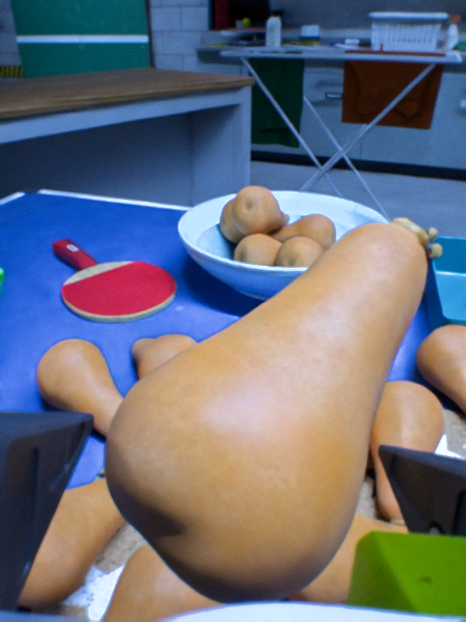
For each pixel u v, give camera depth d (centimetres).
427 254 64.4
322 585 28.5
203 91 169.7
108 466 12.1
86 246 83.6
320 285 13.6
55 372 45.0
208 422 10.6
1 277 72.2
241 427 10.6
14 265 77.3
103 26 473.9
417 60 202.9
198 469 10.3
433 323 58.6
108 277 70.6
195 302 67.2
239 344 12.3
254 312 13.9
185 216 73.1
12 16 506.9
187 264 77.5
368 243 14.4
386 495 36.4
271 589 10.7
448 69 350.5
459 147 372.3
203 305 66.5
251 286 61.7
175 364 12.4
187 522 10.4
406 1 387.5
